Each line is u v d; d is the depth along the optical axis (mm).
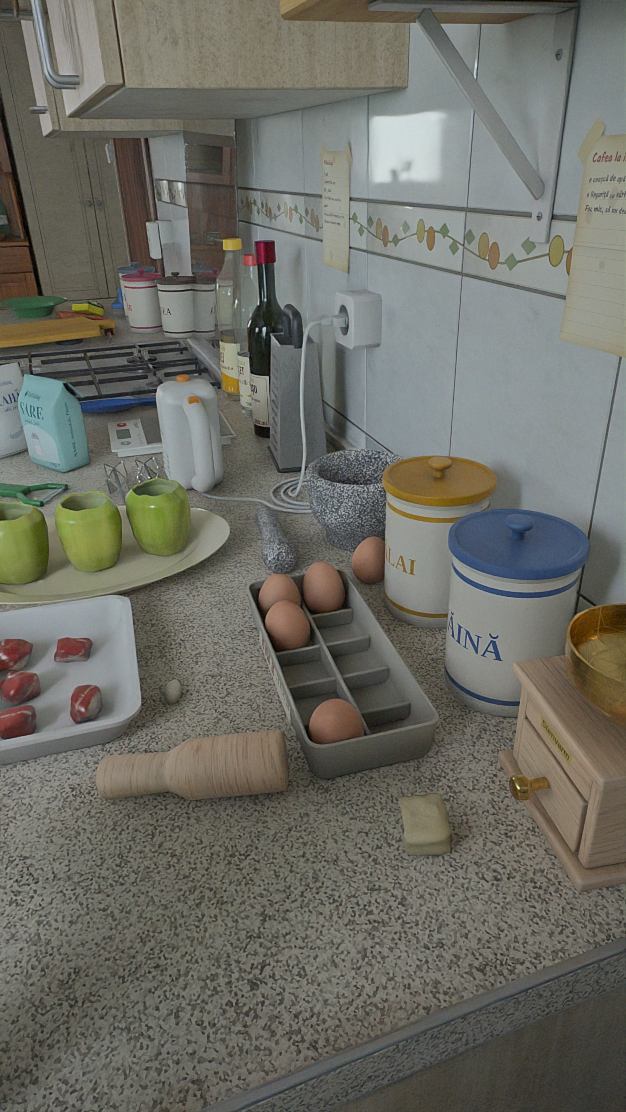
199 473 971
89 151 4458
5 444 1176
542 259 640
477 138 700
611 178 550
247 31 730
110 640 716
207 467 967
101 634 724
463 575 575
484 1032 419
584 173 575
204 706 632
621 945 435
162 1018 405
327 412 1236
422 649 697
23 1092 377
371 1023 400
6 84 4194
